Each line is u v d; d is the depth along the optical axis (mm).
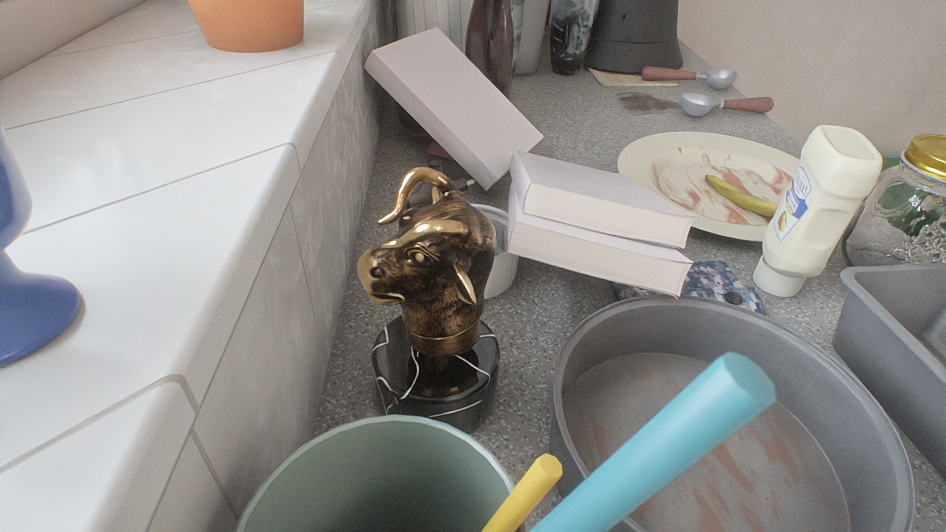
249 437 241
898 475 289
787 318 466
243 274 201
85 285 179
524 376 402
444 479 242
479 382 336
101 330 164
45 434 135
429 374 339
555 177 442
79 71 329
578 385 395
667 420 107
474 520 245
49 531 117
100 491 124
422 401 325
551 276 496
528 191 391
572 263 378
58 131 265
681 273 376
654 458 109
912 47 1291
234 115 289
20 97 295
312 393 355
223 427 213
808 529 318
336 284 433
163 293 178
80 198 220
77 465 129
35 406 142
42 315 158
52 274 176
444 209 288
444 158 669
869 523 298
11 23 325
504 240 503
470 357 352
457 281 282
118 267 187
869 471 315
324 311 390
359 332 429
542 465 167
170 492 172
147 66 341
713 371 100
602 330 383
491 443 356
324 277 390
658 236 403
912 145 455
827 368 349
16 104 288
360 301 458
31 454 131
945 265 419
